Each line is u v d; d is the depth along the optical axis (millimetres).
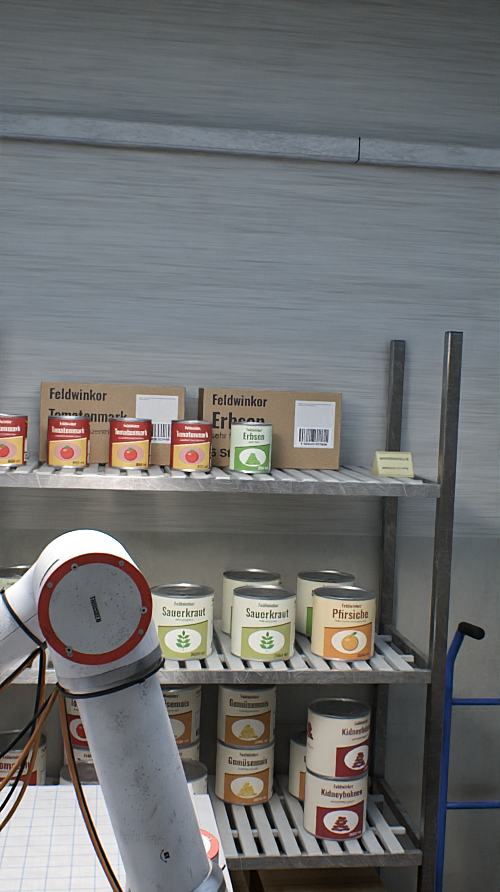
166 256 2727
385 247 2806
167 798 1072
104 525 2750
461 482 2878
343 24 2752
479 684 2924
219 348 2762
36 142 2664
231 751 2616
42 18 2646
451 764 2927
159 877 1073
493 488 2892
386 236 2805
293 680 2325
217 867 1132
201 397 2616
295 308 2783
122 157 2696
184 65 2702
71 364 2712
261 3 2719
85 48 2665
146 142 2663
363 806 2459
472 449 2877
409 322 2829
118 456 2368
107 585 1024
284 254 2770
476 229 2838
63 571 1012
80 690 1043
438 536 2350
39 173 2669
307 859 2357
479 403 2871
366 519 2848
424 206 2814
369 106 2776
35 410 2706
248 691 2597
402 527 2863
